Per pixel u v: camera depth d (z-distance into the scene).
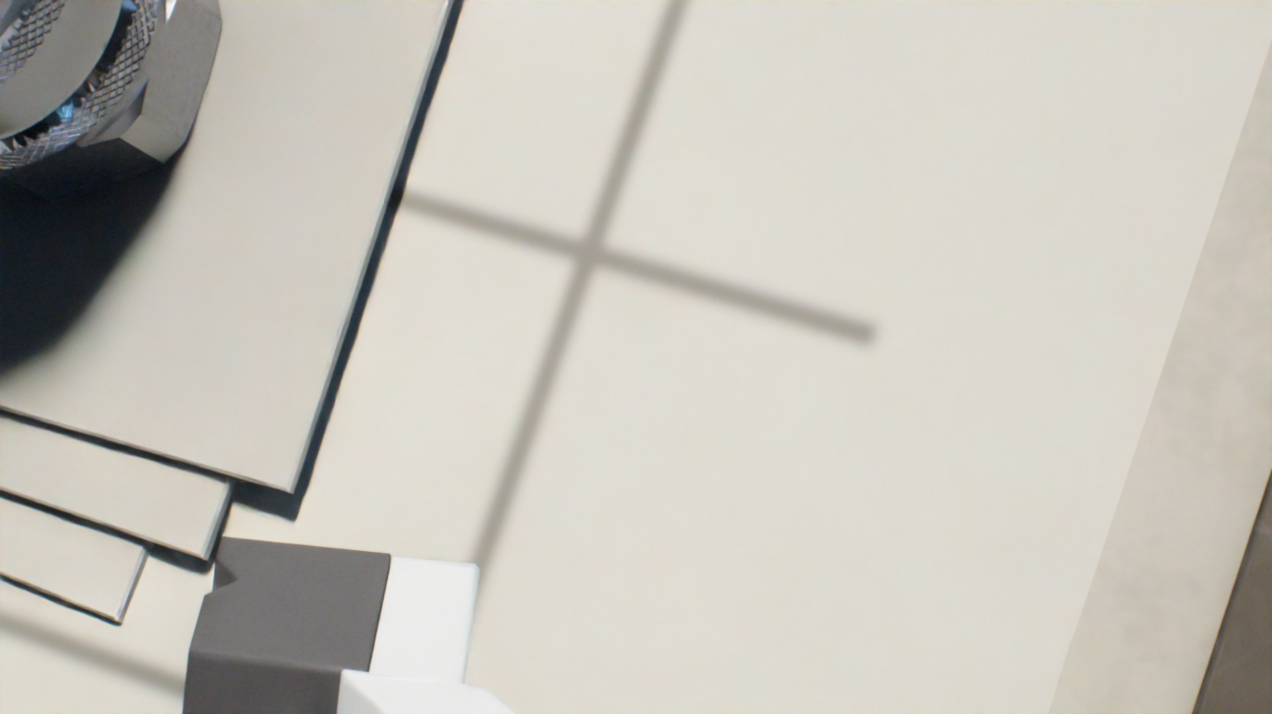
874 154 0.300
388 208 0.315
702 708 0.294
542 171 0.310
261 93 0.316
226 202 0.315
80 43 0.294
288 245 0.312
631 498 0.301
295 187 0.313
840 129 0.302
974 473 0.291
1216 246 0.289
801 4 0.306
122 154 0.313
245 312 0.312
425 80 0.312
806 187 0.302
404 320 0.312
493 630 0.302
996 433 0.291
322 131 0.313
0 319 0.320
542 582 0.302
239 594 0.179
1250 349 0.286
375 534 0.308
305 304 0.310
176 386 0.313
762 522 0.296
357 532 0.308
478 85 0.314
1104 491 0.287
